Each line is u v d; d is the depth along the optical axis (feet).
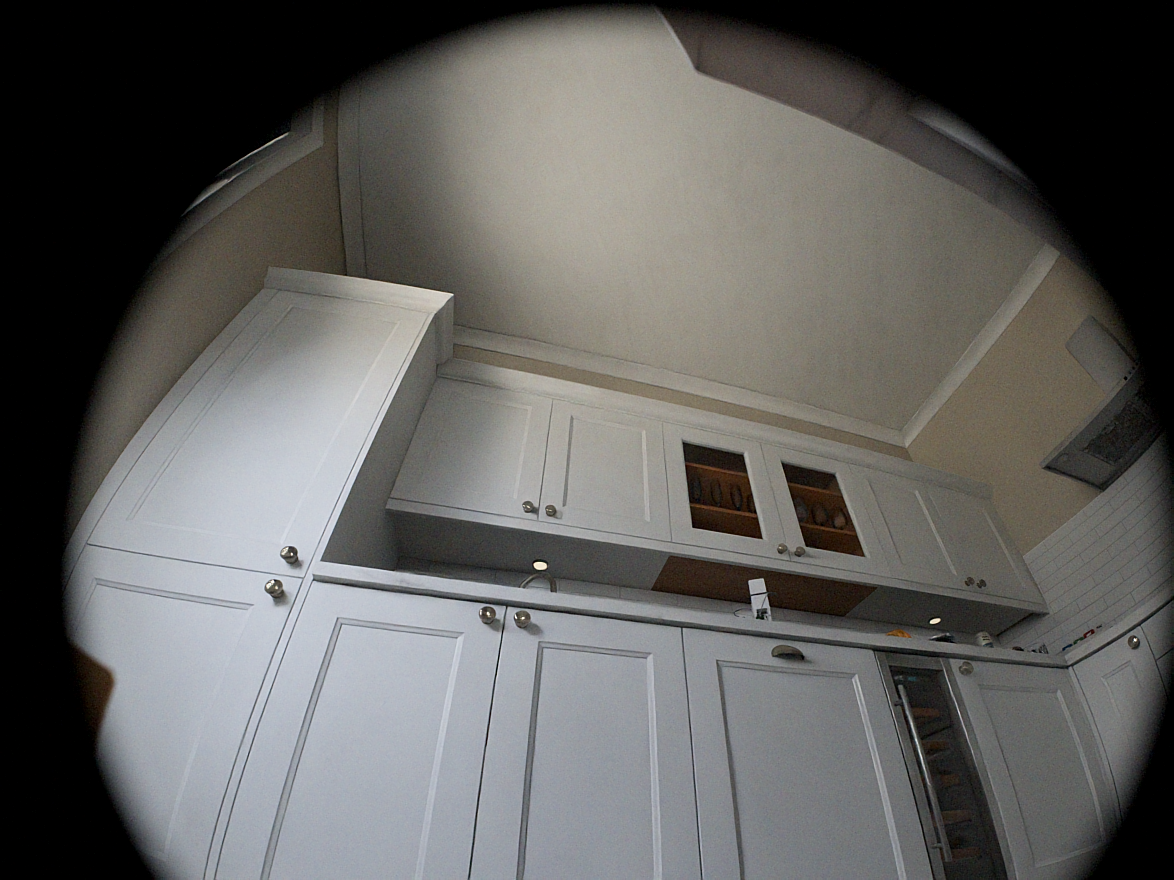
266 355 4.871
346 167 6.622
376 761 3.025
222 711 2.890
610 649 3.897
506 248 7.946
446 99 6.063
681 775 3.451
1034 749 4.417
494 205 7.372
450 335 6.436
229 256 4.648
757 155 6.781
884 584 6.592
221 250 4.465
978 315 8.703
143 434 3.878
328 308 5.550
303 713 3.036
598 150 6.763
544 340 9.374
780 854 3.314
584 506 6.038
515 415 6.688
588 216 7.560
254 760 2.793
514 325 9.108
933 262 7.957
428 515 5.377
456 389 6.658
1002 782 4.068
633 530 5.974
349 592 3.601
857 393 10.324
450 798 2.995
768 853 3.300
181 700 2.867
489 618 3.670
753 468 7.299
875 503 7.611
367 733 3.107
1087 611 6.668
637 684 3.803
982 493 8.686
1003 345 8.684
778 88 1.340
